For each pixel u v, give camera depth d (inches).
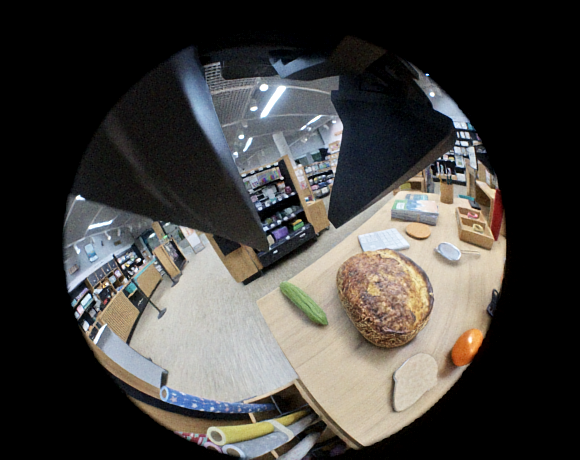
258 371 26.31
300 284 14.23
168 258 113.26
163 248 108.36
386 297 5.61
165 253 110.55
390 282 6.13
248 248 63.22
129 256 138.01
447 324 3.18
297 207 74.63
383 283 6.36
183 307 67.03
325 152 241.79
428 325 4.37
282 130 186.49
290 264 70.38
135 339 41.22
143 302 84.15
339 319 8.89
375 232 15.96
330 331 8.31
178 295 84.44
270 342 34.96
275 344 33.85
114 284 83.25
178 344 39.27
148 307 83.00
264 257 64.04
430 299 4.10
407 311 4.41
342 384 4.44
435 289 5.91
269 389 20.54
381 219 18.84
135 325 56.23
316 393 4.43
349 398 3.37
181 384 19.82
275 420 4.27
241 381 23.58
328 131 203.63
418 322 3.88
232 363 29.86
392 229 14.65
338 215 2.76
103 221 68.39
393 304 5.10
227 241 53.39
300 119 155.74
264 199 68.27
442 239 8.75
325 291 12.03
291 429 3.18
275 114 121.88
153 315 67.33
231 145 172.86
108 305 33.61
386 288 5.96
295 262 70.27
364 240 15.49
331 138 210.74
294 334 9.19
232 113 88.29
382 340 4.69
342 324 8.40
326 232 86.39
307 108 121.76
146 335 45.81
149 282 111.61
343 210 2.53
